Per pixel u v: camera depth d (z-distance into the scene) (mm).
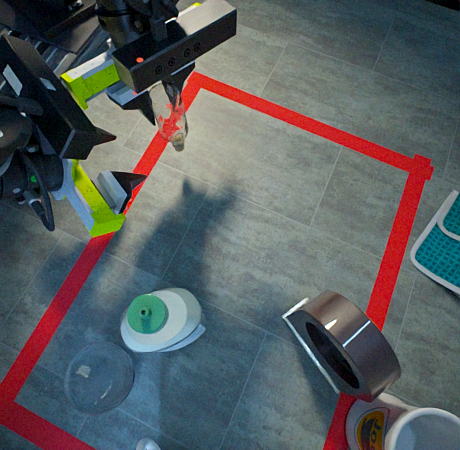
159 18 270
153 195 501
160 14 273
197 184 507
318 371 419
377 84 574
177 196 500
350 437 378
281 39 608
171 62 294
